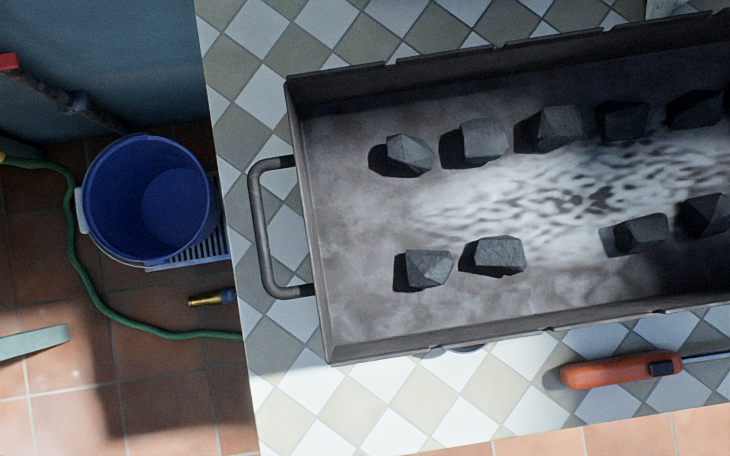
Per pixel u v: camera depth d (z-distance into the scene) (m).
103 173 1.204
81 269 1.374
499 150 0.506
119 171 1.251
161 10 0.822
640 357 0.584
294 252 0.613
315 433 0.606
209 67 0.620
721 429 1.380
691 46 0.532
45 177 1.397
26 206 1.394
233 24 0.622
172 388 1.379
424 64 0.463
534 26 0.622
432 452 1.376
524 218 0.526
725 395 0.609
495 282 0.524
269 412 0.607
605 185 0.528
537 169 0.528
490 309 0.524
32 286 1.387
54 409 1.377
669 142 0.530
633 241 0.502
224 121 0.618
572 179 0.528
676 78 0.532
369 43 0.621
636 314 0.443
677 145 0.530
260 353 0.609
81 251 1.391
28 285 1.387
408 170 0.516
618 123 0.505
